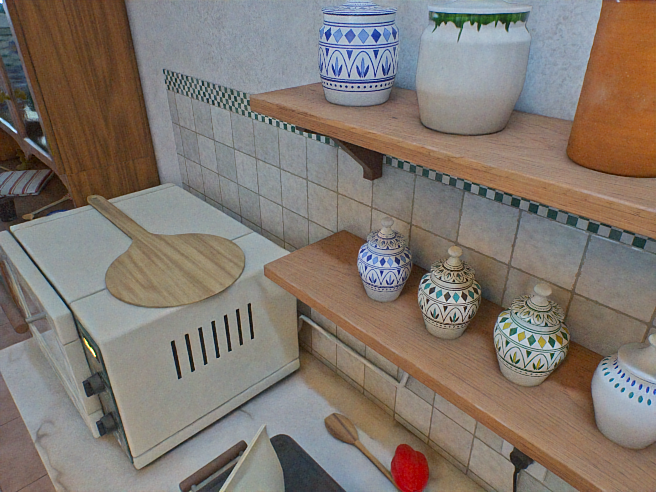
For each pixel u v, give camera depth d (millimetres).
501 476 959
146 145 1678
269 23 1020
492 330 764
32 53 1367
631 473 552
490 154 525
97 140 1564
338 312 805
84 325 902
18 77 1507
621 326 680
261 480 760
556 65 630
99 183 1617
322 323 1261
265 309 1105
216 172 1413
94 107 1523
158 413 1001
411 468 966
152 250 1107
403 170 877
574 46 608
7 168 2624
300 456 973
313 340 1326
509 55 533
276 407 1193
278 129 1117
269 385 1216
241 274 1035
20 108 1636
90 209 1324
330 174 1033
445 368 692
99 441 1113
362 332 767
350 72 675
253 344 1121
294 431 1131
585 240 676
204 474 972
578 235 681
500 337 642
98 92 1515
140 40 1491
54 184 2432
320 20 909
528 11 536
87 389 933
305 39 956
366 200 977
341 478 1028
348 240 1019
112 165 1624
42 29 1363
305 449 1089
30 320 964
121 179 1662
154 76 1505
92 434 1086
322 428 1138
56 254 1111
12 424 2249
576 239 685
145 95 1602
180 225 1234
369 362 1135
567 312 733
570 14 600
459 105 560
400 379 1095
